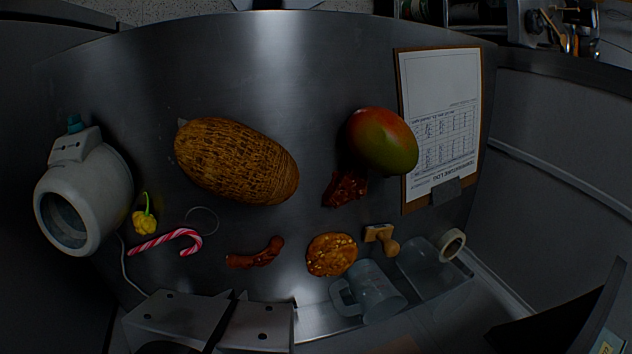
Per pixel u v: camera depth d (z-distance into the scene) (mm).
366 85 364
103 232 211
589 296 181
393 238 506
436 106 412
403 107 392
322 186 405
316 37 317
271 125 344
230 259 384
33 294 164
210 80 297
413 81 380
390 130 303
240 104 321
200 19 263
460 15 631
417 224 514
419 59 369
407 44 357
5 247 133
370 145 310
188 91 292
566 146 334
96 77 238
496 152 529
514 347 308
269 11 285
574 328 189
